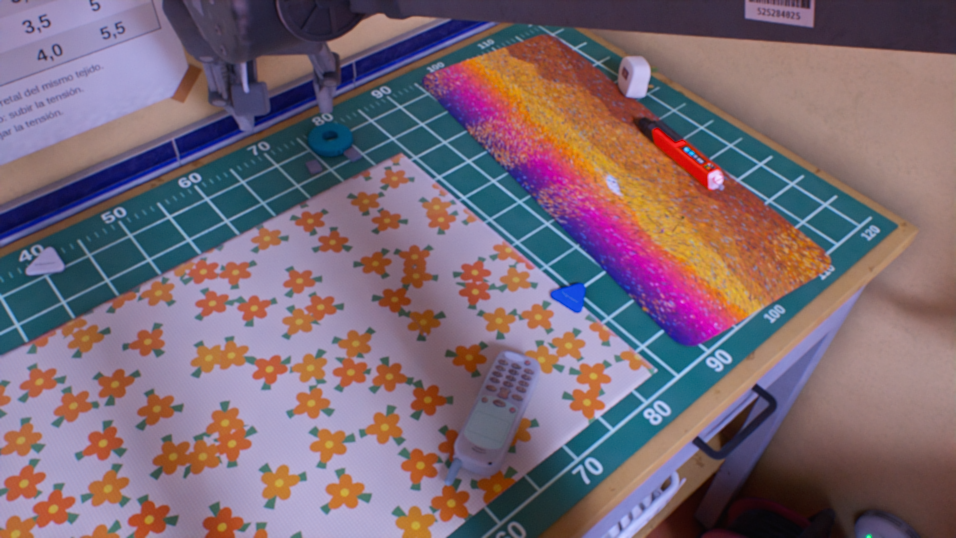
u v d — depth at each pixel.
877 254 0.952
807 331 0.883
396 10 0.378
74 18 0.851
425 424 0.777
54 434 0.759
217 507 0.715
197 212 0.964
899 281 1.068
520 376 0.789
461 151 1.053
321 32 0.421
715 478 1.516
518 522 0.714
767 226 0.971
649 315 0.875
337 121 1.088
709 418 0.806
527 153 1.050
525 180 1.014
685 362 0.836
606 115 1.108
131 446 0.753
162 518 0.707
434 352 0.834
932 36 0.180
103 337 0.836
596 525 0.809
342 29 0.427
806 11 0.203
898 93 0.942
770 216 0.982
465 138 1.071
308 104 1.130
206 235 0.939
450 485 0.735
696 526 1.638
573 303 0.877
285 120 1.092
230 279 0.893
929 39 0.181
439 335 0.849
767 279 0.913
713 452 0.868
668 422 0.787
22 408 0.777
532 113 1.107
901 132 0.963
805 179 1.034
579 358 0.834
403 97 1.128
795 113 1.066
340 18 0.423
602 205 0.987
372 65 1.162
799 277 0.916
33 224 0.955
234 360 0.821
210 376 0.807
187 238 0.935
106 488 0.724
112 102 0.938
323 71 0.718
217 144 1.066
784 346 0.857
